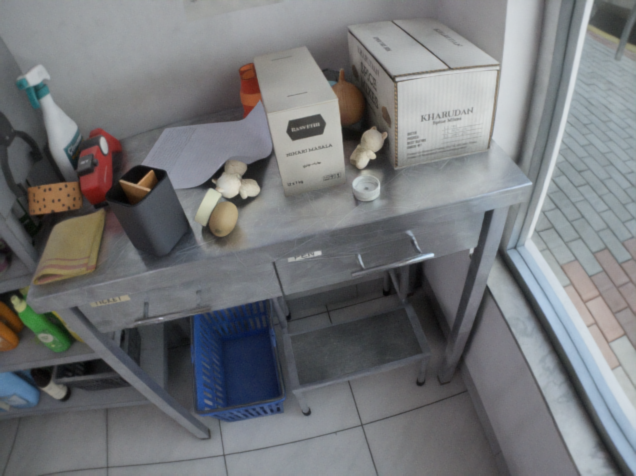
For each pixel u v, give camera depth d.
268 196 0.647
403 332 1.134
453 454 1.064
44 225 0.776
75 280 0.567
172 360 1.396
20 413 1.102
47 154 0.801
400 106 0.574
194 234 0.607
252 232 0.595
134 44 0.720
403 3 0.782
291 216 0.609
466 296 0.874
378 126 0.689
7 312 0.913
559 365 0.759
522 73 0.656
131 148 0.820
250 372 1.337
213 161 0.734
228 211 0.570
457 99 0.583
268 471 1.093
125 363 0.779
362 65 0.686
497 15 0.593
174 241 0.589
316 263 0.674
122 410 1.258
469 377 1.171
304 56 0.662
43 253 0.608
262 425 1.203
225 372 1.344
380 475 1.052
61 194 0.607
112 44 0.704
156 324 1.335
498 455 0.998
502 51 0.621
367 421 1.180
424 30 0.666
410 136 0.616
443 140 0.634
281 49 0.812
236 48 0.788
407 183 0.632
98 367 1.220
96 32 0.674
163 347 1.269
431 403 1.193
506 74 0.653
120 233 0.630
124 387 1.167
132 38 0.709
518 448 0.861
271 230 0.593
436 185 0.622
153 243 0.557
